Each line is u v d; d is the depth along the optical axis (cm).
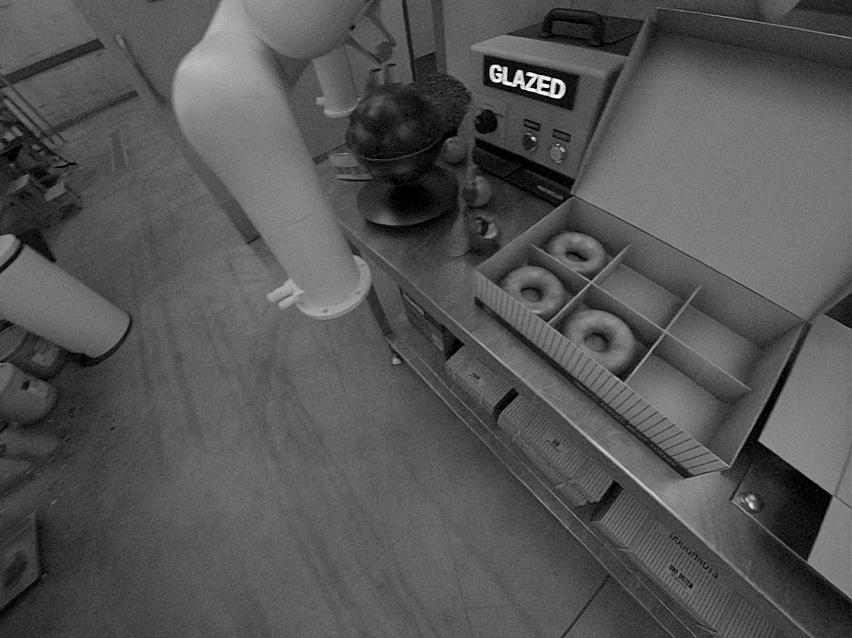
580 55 38.1
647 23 30.6
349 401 133.9
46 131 480.9
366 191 56.8
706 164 32.4
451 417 125.3
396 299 162.2
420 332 120.4
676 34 31.3
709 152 32.0
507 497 106.7
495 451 93.8
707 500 27.2
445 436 121.3
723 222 32.5
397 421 126.8
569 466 74.5
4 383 128.9
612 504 74.9
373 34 260.1
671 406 32.3
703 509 26.9
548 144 46.1
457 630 87.0
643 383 34.1
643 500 30.0
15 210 315.0
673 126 33.8
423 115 41.9
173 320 174.2
